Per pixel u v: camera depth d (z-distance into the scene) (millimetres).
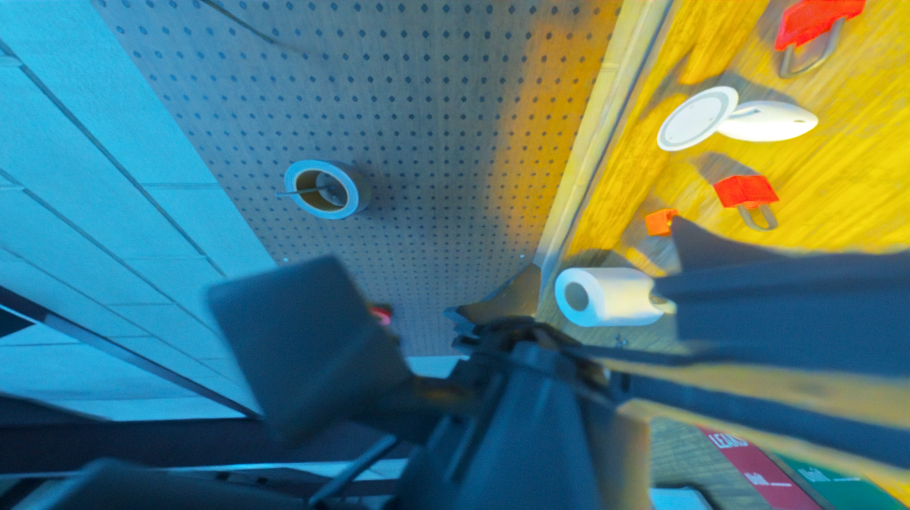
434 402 51
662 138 244
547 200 397
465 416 55
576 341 85
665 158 341
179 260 493
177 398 1464
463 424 53
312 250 456
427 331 680
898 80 171
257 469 3239
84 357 1049
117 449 1172
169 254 481
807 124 199
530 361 53
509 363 64
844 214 196
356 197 309
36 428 1266
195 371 868
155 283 539
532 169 359
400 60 267
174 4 232
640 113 300
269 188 367
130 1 230
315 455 1146
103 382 1242
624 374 57
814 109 210
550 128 321
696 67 270
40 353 1011
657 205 363
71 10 248
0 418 1375
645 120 306
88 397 1404
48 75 283
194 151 347
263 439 1213
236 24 243
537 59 270
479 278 528
